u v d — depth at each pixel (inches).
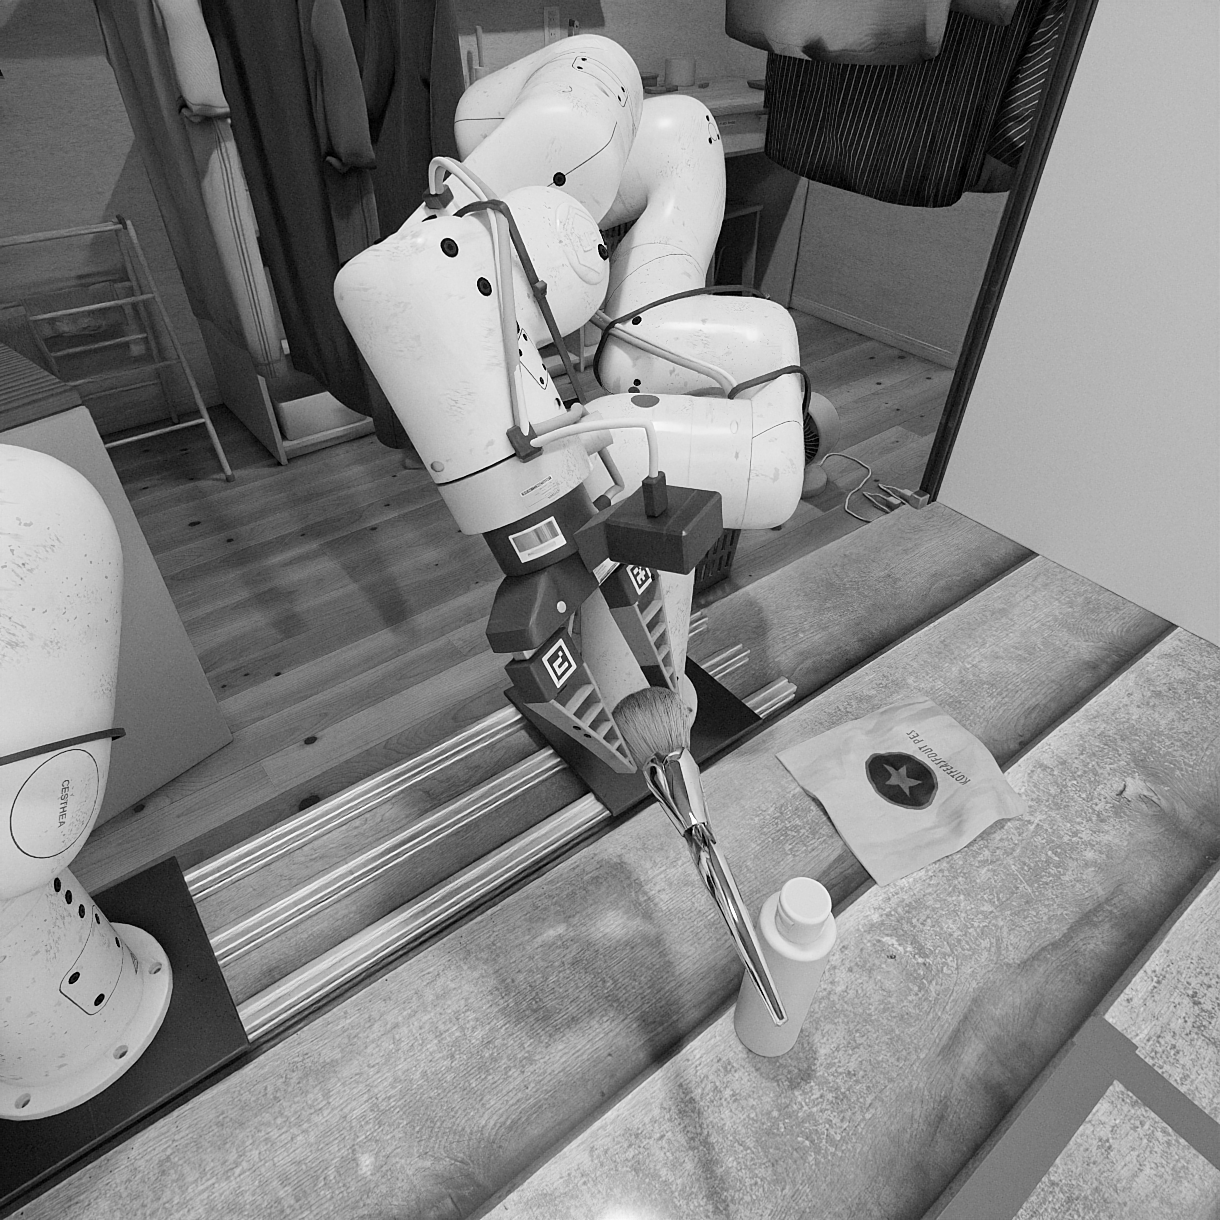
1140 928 25.00
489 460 14.44
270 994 22.22
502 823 27.54
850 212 130.45
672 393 24.59
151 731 60.26
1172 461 33.68
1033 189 33.65
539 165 19.80
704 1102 21.07
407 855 26.19
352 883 25.36
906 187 43.65
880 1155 20.22
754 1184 19.71
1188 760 30.17
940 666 33.84
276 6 38.60
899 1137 20.54
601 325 24.67
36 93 85.38
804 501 96.65
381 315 13.53
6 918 16.73
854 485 99.68
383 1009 22.75
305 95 41.10
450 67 41.48
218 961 23.38
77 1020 19.28
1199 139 28.92
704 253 27.02
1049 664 34.05
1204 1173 20.05
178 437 106.05
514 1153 20.12
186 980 22.24
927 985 23.53
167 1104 20.83
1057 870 26.51
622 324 24.42
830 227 134.40
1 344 52.15
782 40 39.71
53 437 46.66
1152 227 31.07
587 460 15.70
